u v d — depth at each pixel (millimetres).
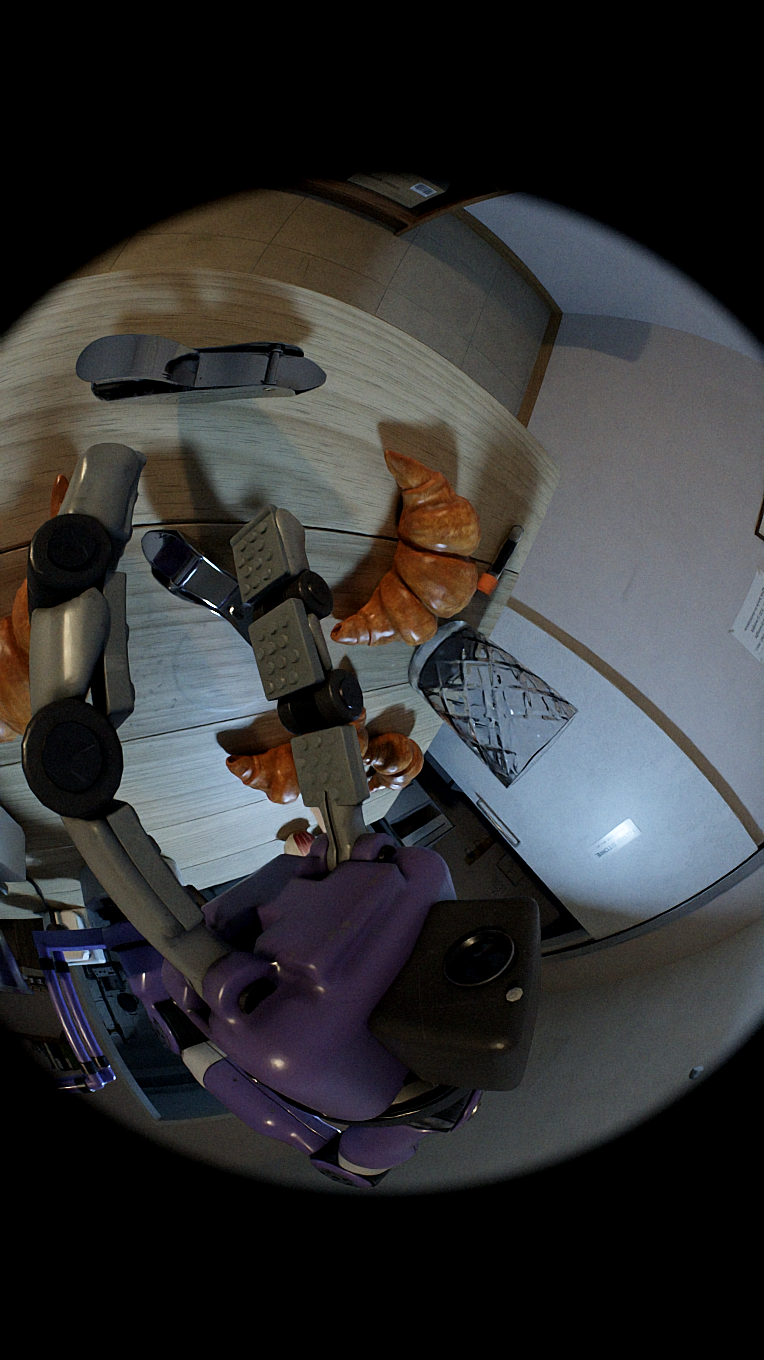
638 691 890
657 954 605
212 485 101
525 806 1357
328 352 78
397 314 440
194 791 222
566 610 1107
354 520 158
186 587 104
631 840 870
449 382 114
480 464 172
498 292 372
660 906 672
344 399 102
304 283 254
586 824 1071
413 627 182
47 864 136
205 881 358
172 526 102
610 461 731
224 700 187
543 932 1823
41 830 121
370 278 288
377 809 550
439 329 524
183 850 269
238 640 166
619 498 768
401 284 327
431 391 115
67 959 112
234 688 186
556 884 1192
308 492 131
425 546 157
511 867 2404
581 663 1053
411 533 157
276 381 66
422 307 429
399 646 260
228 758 206
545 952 1242
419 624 182
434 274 293
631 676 910
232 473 103
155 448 73
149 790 188
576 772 1116
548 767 1236
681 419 369
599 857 998
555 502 1008
